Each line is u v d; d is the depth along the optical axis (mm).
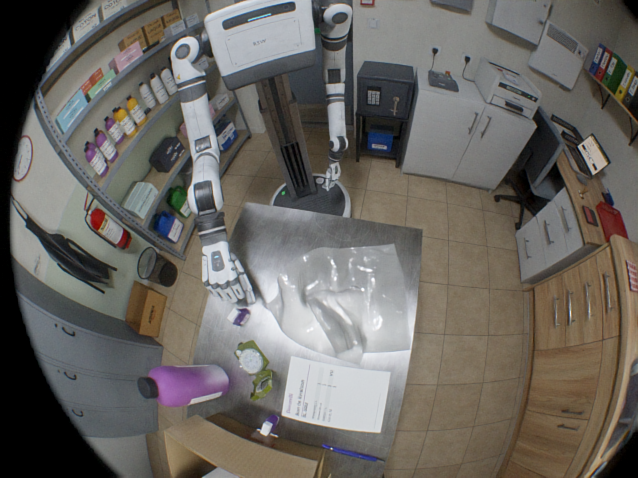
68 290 396
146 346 846
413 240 528
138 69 717
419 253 511
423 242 1486
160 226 1168
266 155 1921
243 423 300
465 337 1157
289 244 522
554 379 638
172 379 199
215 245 371
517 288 1291
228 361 376
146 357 816
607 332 411
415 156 1535
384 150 1755
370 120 1818
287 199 1345
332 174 989
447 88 1081
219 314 429
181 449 137
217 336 402
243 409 320
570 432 276
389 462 750
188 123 463
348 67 1540
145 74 811
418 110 1196
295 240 528
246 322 426
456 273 1371
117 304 890
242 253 509
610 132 721
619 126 599
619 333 329
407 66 1267
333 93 786
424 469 693
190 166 1425
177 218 1469
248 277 479
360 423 322
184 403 196
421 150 1473
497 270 1368
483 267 1384
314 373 378
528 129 1048
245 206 578
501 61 1029
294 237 532
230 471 121
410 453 779
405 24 1012
